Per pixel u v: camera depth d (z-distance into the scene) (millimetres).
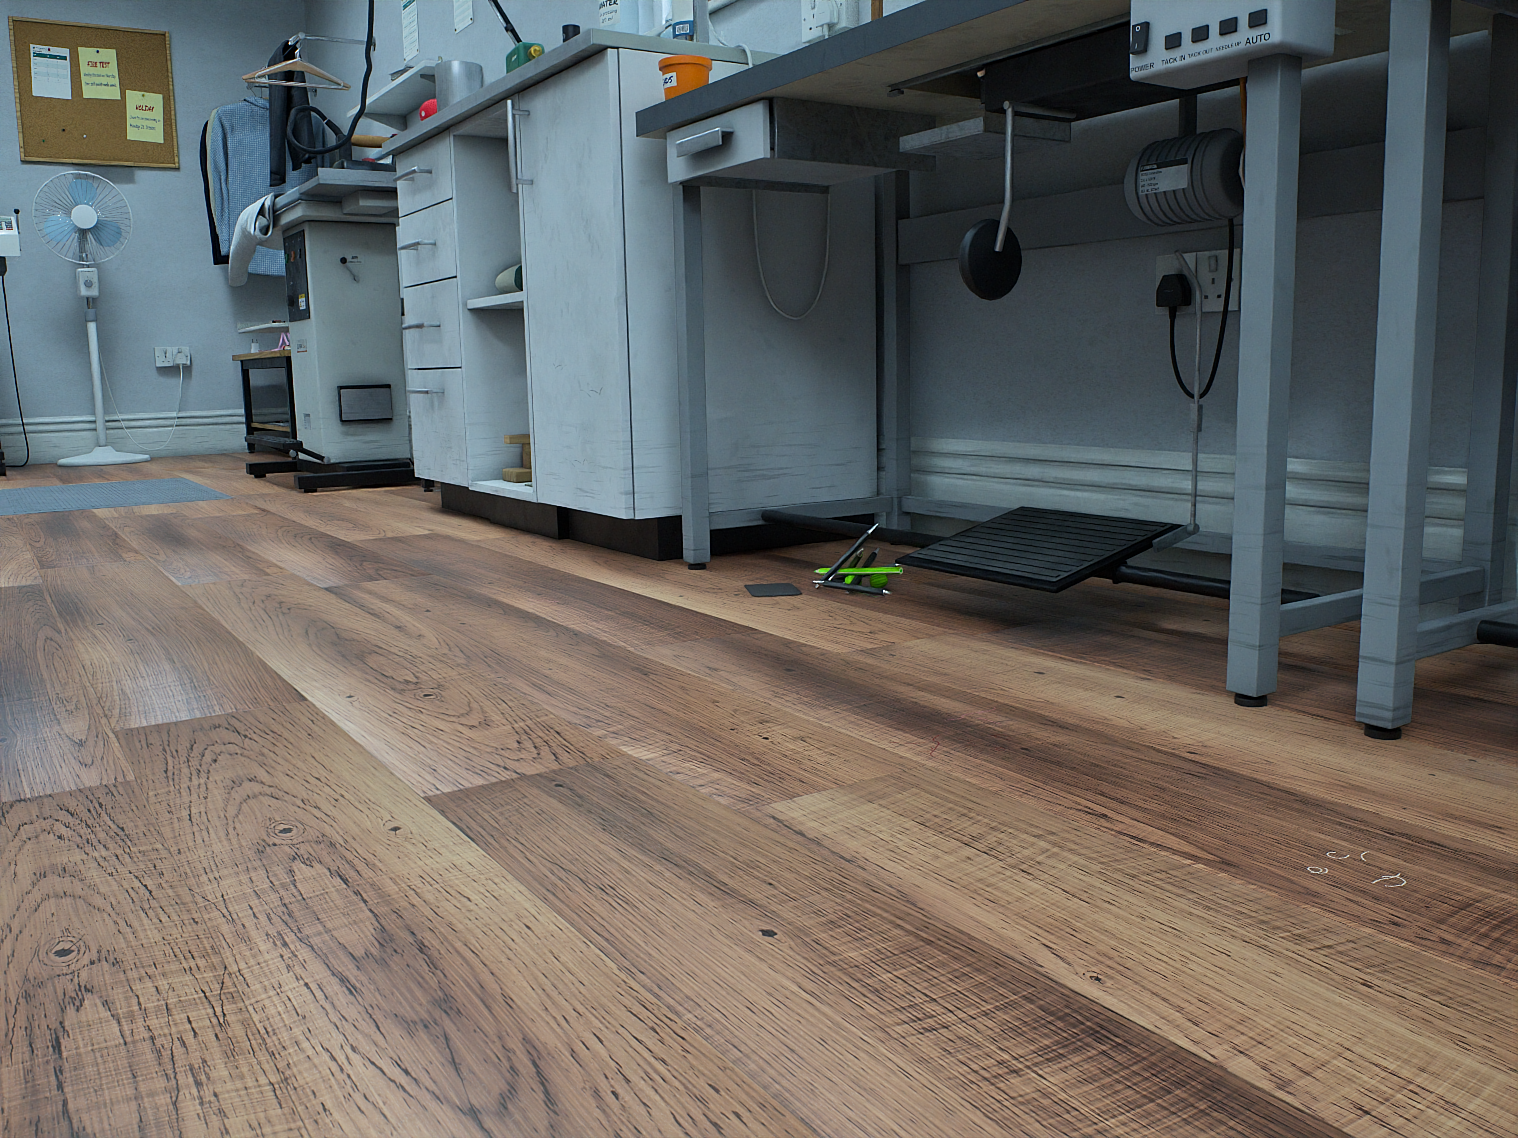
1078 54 1431
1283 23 1083
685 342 2056
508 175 2760
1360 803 949
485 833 930
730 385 2258
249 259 4263
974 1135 551
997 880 826
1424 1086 576
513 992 689
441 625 1702
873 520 2483
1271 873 825
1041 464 2122
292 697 1335
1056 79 1463
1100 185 1962
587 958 728
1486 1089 572
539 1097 588
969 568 1604
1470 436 1437
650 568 2149
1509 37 1350
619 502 2187
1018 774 1038
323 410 3844
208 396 5699
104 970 720
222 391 5730
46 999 686
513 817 962
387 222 3875
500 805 990
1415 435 1057
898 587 1917
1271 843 876
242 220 4099
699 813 963
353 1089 596
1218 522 1822
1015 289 2141
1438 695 1243
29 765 1112
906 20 1463
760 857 874
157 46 5390
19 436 5283
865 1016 656
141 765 1107
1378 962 698
